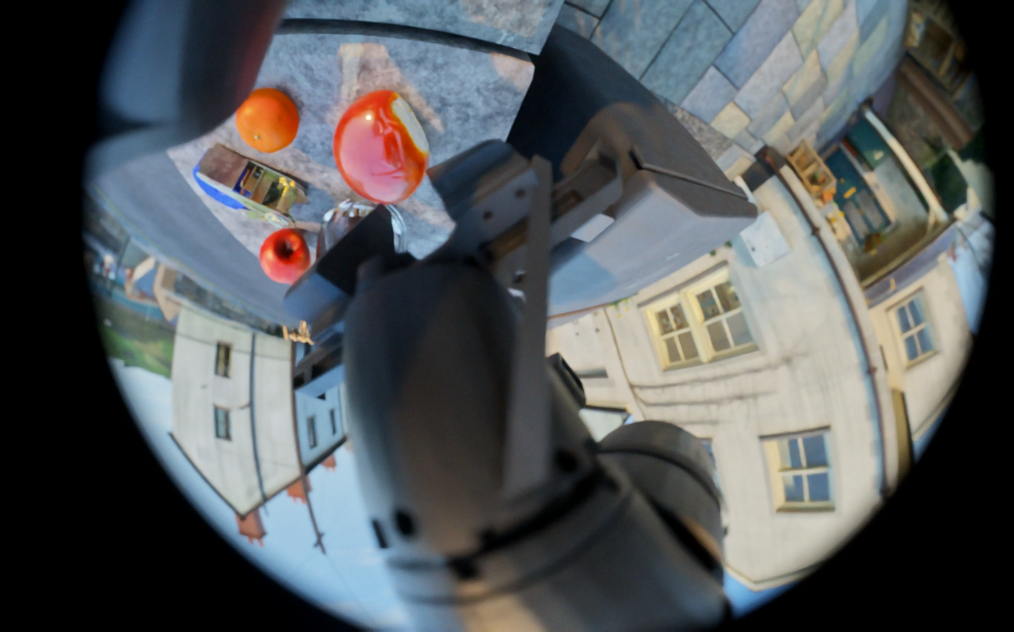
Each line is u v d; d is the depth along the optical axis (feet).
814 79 4.404
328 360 0.227
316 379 0.196
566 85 1.502
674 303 11.632
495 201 0.233
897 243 5.141
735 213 1.107
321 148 0.559
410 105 0.555
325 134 0.530
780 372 5.629
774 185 7.150
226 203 0.451
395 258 0.223
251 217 0.526
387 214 0.448
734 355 7.789
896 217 5.335
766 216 6.962
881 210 6.613
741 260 8.278
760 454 4.793
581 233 1.042
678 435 0.210
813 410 3.801
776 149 7.517
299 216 0.741
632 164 0.995
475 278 0.207
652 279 1.860
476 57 0.520
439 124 0.630
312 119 0.479
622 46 3.488
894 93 5.276
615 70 2.195
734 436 6.251
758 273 7.500
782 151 7.802
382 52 0.429
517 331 0.181
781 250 6.305
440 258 0.234
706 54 3.734
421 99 0.552
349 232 0.305
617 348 14.244
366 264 0.185
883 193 6.255
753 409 6.047
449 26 0.436
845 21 2.531
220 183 0.361
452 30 0.451
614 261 1.144
